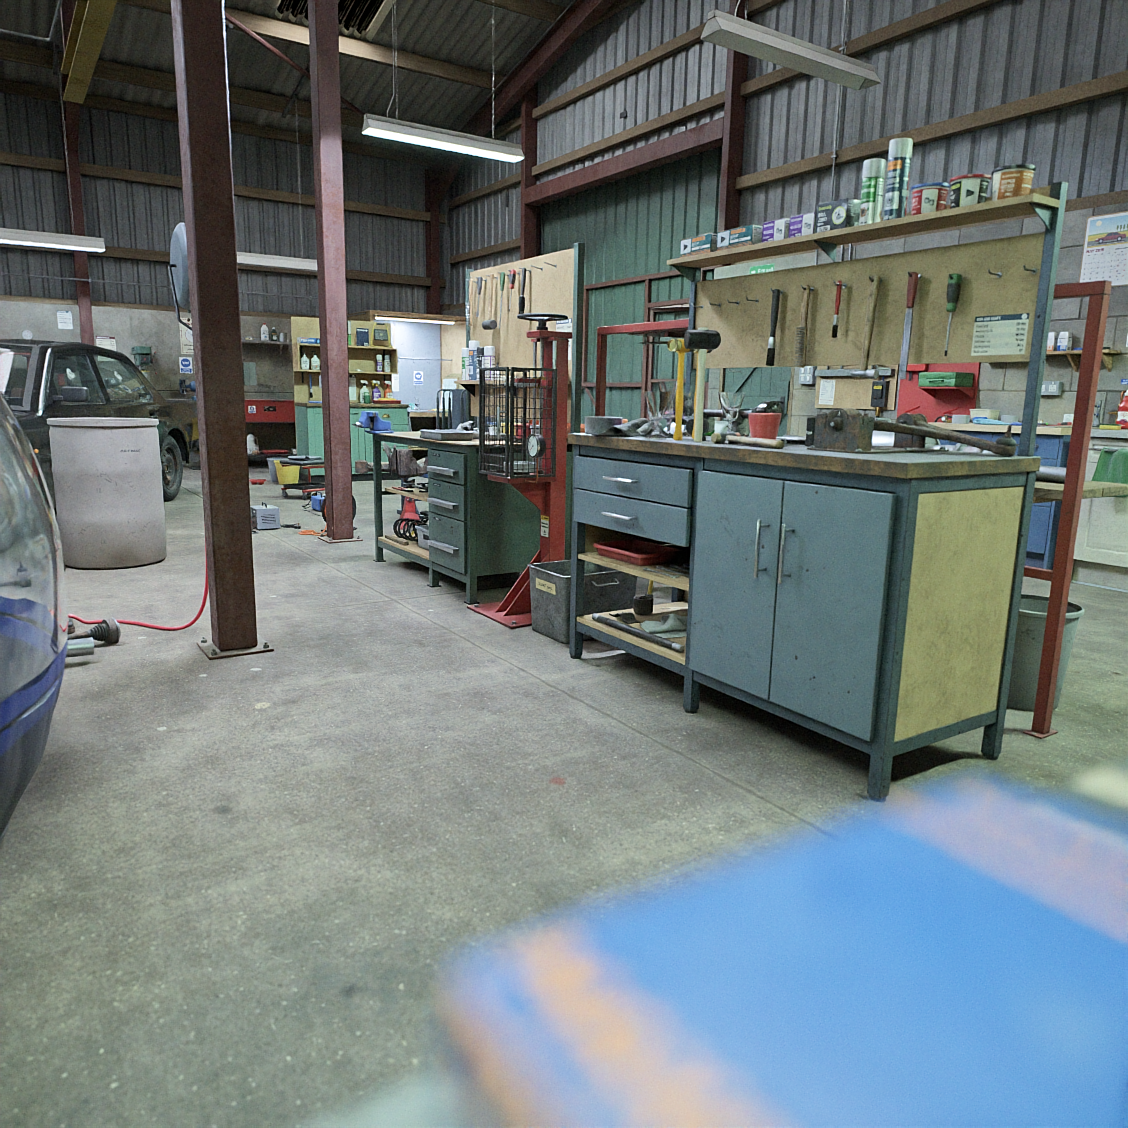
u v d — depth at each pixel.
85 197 10.505
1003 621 2.471
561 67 10.253
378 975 1.568
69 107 9.609
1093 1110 0.095
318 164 5.588
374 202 12.441
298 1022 1.447
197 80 3.038
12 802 1.846
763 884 0.137
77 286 10.450
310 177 11.882
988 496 2.318
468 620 4.029
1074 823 0.160
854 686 2.284
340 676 3.204
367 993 1.520
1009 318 2.421
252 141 11.406
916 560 2.190
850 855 0.146
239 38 9.629
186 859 1.941
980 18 6.029
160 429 7.621
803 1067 0.100
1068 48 5.589
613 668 3.361
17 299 10.249
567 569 3.951
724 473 2.629
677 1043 0.103
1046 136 5.734
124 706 2.861
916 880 0.139
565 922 1.736
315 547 5.820
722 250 3.140
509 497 4.355
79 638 3.459
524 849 2.012
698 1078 0.098
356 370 10.223
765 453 2.466
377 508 5.305
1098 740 2.735
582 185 9.853
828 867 0.143
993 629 2.449
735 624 2.641
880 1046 0.103
